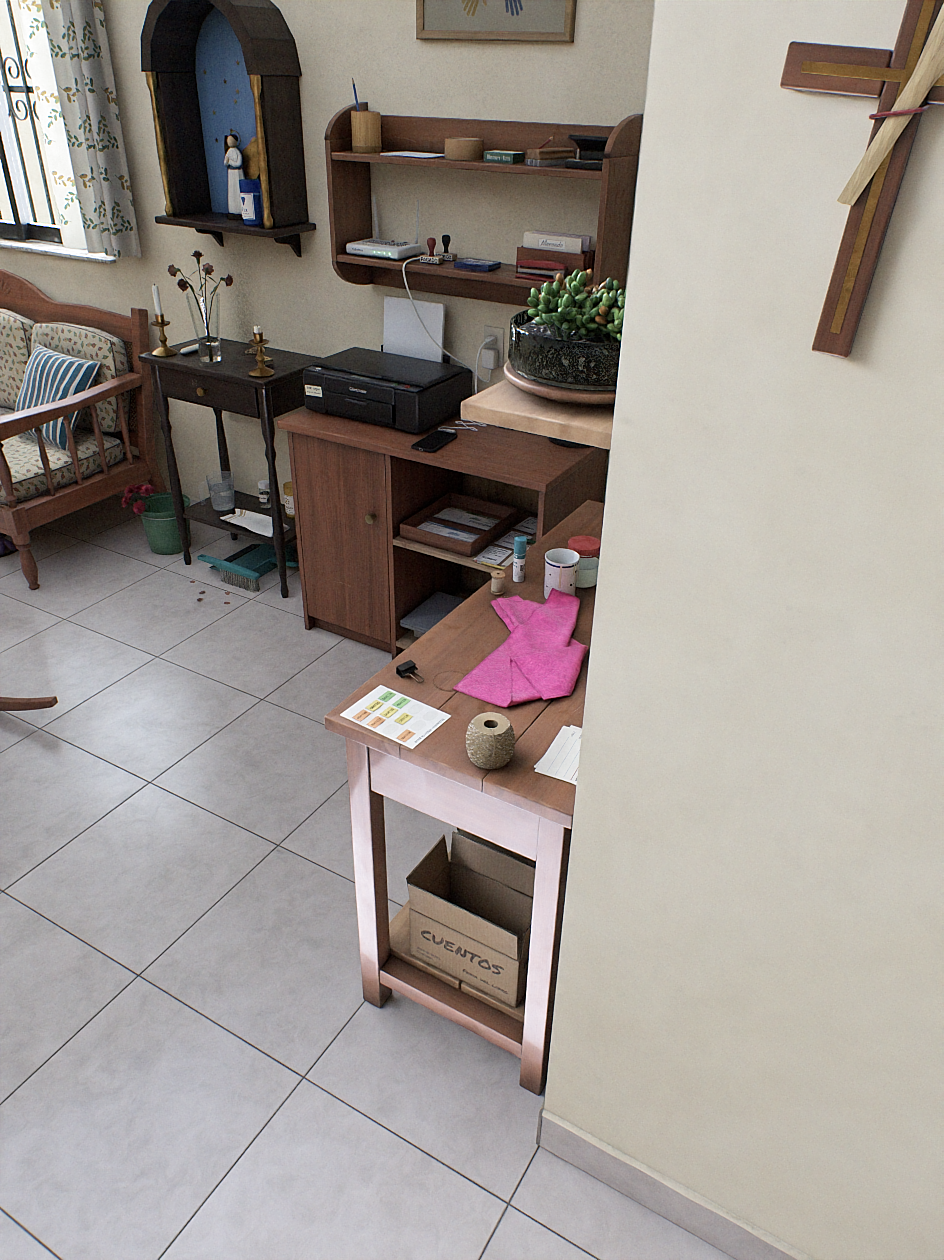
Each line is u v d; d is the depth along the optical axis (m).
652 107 0.801
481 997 1.754
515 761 1.411
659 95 0.794
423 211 2.706
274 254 3.049
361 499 2.738
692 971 1.256
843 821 1.026
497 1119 1.687
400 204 2.734
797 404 0.851
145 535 3.731
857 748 0.977
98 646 3.019
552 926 1.482
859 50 0.698
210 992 1.905
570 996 1.417
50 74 3.108
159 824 2.321
